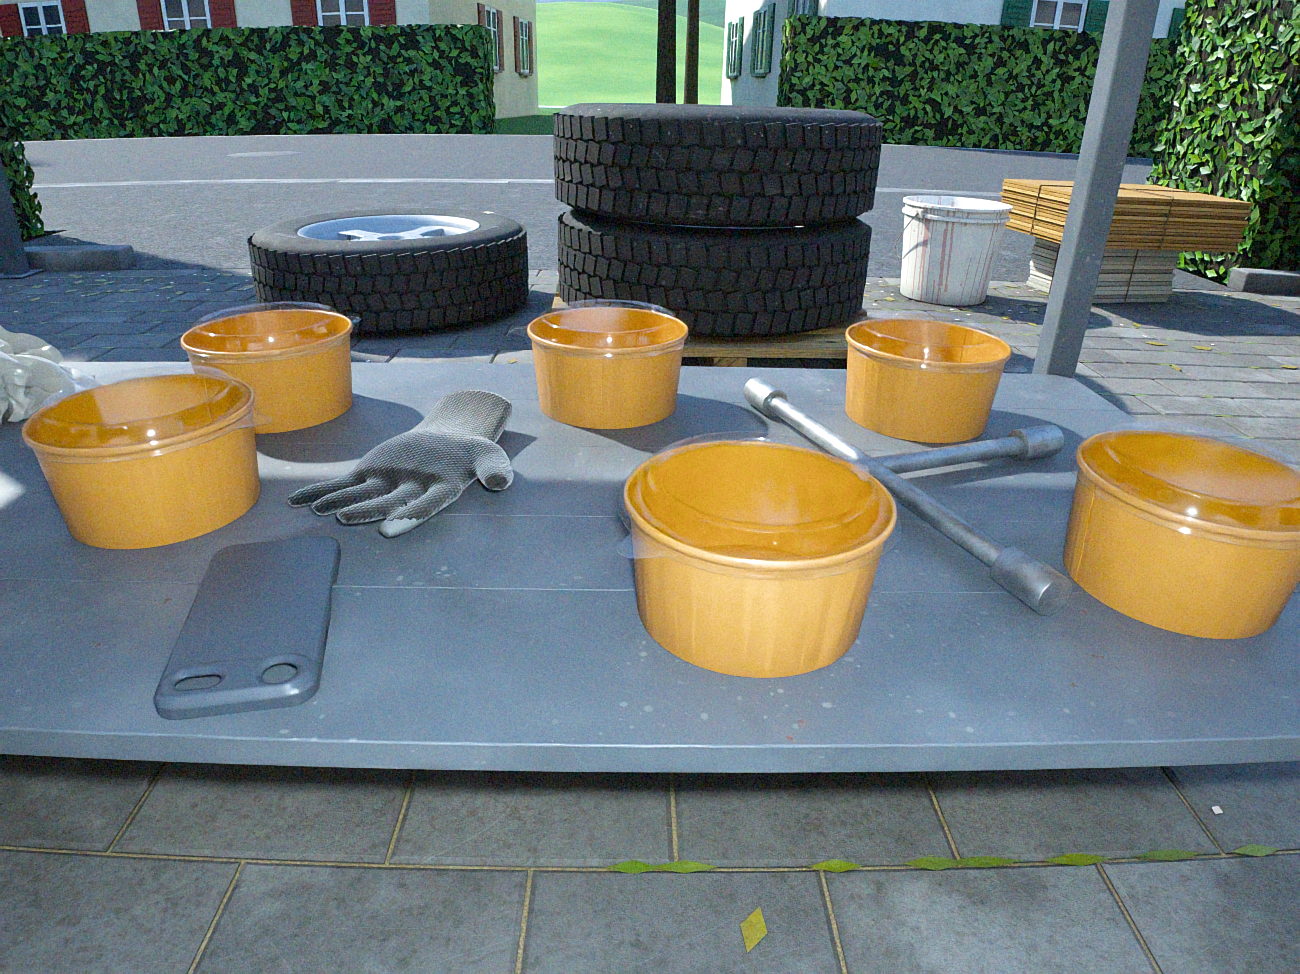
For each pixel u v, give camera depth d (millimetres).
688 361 1576
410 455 593
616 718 391
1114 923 507
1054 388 855
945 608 480
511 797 599
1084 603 486
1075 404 811
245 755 376
